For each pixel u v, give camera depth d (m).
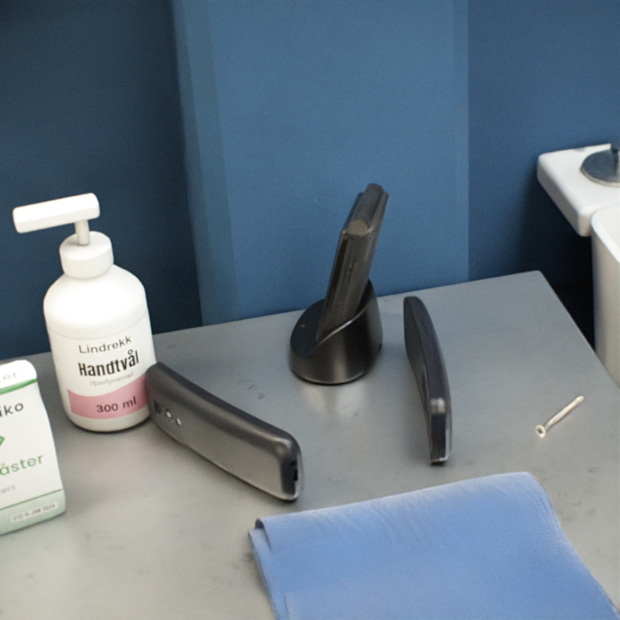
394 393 0.946
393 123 1.001
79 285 0.882
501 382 0.949
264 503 0.861
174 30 1.043
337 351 0.945
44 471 0.840
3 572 0.822
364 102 0.987
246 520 0.849
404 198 1.037
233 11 0.930
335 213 1.032
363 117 0.994
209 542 0.834
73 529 0.851
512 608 0.766
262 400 0.949
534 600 0.768
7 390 0.800
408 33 0.966
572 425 0.905
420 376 0.926
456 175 1.038
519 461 0.879
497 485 0.833
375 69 0.975
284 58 0.957
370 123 0.998
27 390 0.807
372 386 0.954
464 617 0.763
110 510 0.864
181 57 1.019
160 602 0.794
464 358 0.975
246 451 0.852
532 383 0.946
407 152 1.017
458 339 0.994
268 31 0.943
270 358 0.989
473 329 1.004
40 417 0.819
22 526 0.853
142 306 0.900
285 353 0.993
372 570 0.797
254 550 0.822
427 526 0.814
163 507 0.863
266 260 1.041
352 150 1.006
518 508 0.814
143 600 0.797
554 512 0.821
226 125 0.975
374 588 0.787
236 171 0.996
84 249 0.876
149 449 0.912
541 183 1.267
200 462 0.898
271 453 0.837
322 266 1.055
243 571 0.812
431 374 0.877
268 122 0.980
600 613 0.756
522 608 0.765
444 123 1.010
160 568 0.818
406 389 0.949
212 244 1.040
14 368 0.816
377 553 0.804
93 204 0.862
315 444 0.906
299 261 1.048
